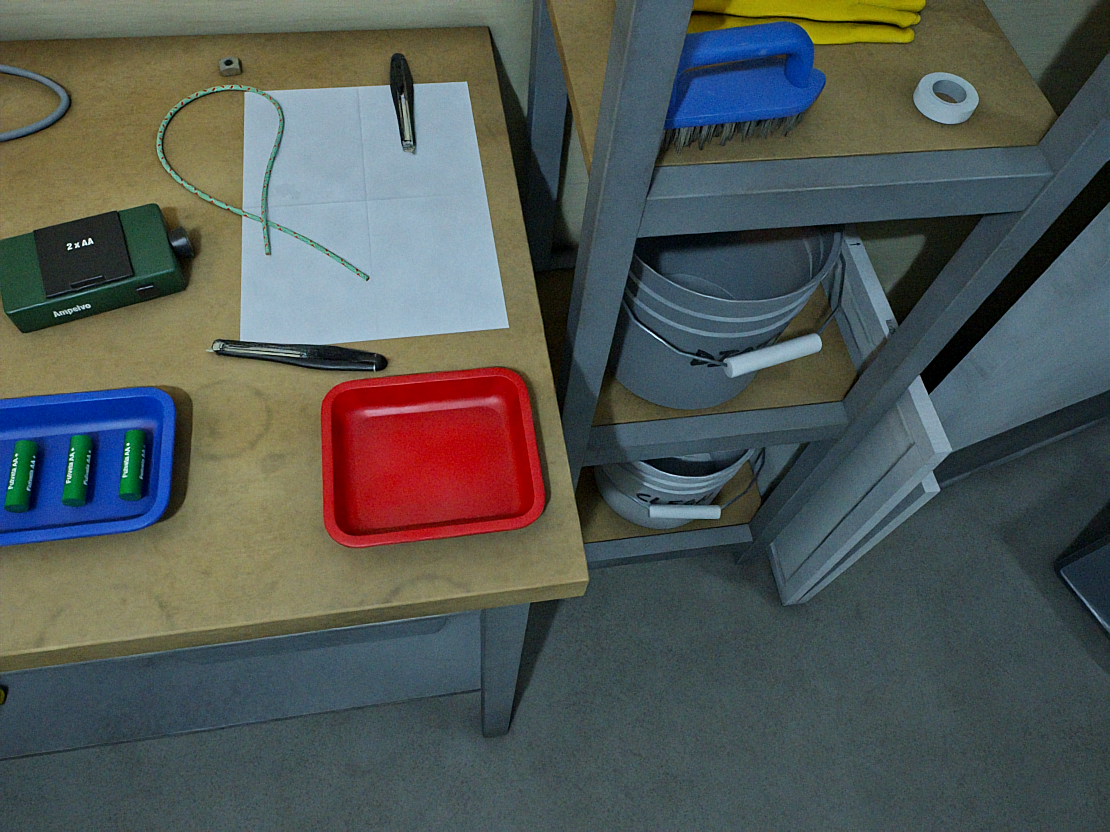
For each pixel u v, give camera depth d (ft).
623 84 1.717
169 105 2.443
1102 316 3.375
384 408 1.981
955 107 2.248
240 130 2.415
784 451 4.615
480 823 4.223
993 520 5.309
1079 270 2.927
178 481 1.866
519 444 1.937
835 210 2.203
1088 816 4.470
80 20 2.525
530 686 4.576
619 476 4.301
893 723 4.631
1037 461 5.554
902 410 3.278
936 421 3.148
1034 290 3.130
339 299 2.146
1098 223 2.805
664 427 3.365
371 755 4.340
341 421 1.942
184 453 1.901
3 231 2.170
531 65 2.849
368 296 2.157
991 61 2.427
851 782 4.460
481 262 2.243
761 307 2.747
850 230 3.604
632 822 4.280
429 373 1.963
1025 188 2.247
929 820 4.397
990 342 3.412
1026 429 4.766
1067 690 4.801
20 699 3.735
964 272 2.623
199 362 2.022
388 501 1.873
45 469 1.846
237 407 1.969
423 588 1.789
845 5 2.418
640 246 3.523
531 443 1.891
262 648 3.728
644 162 1.924
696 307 2.762
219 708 3.782
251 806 4.180
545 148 3.081
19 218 2.195
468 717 4.471
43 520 1.789
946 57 2.420
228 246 2.203
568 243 3.803
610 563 4.629
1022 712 4.718
